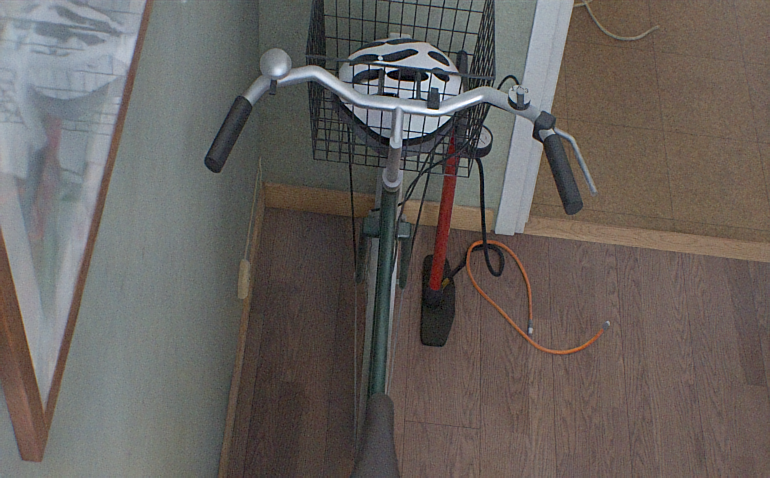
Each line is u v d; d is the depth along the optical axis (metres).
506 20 2.726
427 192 3.122
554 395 2.924
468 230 3.197
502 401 2.900
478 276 3.111
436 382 2.914
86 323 1.256
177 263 1.837
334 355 2.931
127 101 1.287
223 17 2.152
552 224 3.229
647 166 3.392
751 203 3.347
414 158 3.041
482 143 2.646
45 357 1.042
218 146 1.824
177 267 1.840
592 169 3.365
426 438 2.822
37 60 0.947
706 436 2.897
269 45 2.816
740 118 3.538
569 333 3.034
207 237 2.161
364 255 2.348
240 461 2.742
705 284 3.166
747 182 3.392
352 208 2.494
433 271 2.954
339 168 3.080
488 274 3.118
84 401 1.274
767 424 2.933
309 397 2.856
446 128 2.254
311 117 2.158
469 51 2.794
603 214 3.273
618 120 3.486
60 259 1.067
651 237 3.235
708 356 3.033
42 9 0.950
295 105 2.941
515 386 2.928
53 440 1.154
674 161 3.413
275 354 2.917
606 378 2.966
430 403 2.878
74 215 1.106
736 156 3.447
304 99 2.926
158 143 1.597
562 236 3.213
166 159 1.668
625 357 3.008
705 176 3.390
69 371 1.197
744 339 3.074
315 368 2.904
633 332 3.055
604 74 3.592
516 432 2.854
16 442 1.027
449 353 2.966
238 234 2.681
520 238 3.198
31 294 0.983
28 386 0.982
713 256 3.224
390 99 1.964
